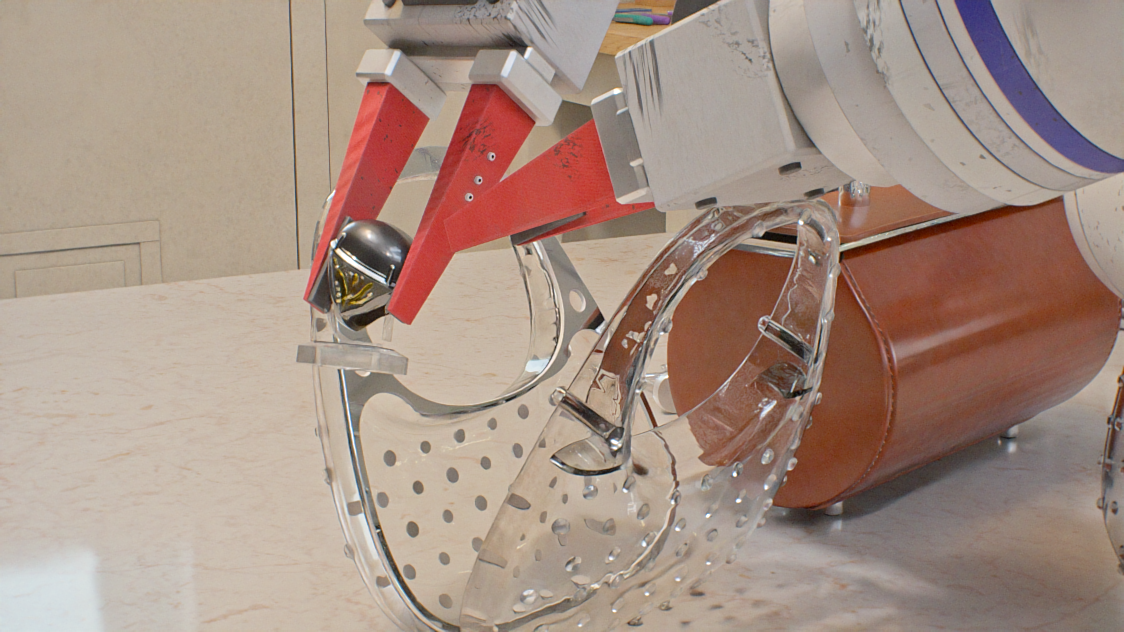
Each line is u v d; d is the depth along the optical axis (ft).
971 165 1.577
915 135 1.583
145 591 3.072
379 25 2.289
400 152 2.300
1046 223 3.655
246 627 2.928
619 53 1.793
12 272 7.642
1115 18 1.432
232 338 4.665
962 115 1.540
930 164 1.602
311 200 8.126
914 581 3.098
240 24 7.853
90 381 4.293
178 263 7.928
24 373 4.361
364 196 2.264
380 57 2.290
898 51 1.540
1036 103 1.506
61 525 3.374
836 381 3.231
